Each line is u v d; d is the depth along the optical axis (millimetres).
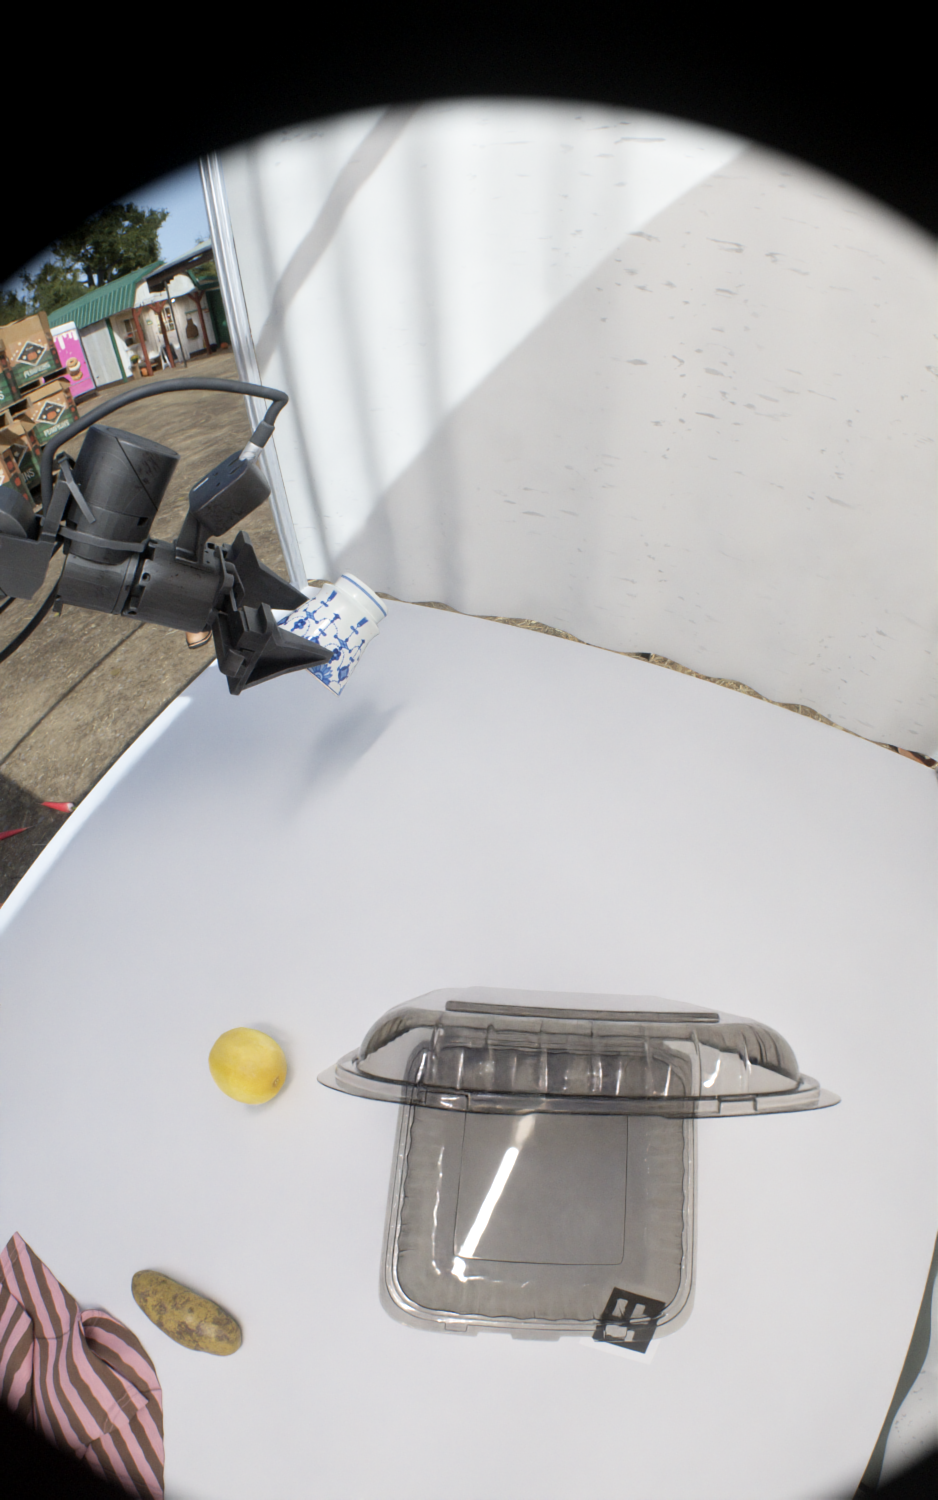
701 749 610
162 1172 360
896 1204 335
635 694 661
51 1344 255
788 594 547
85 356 8342
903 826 550
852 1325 283
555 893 510
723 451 453
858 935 477
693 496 512
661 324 365
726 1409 258
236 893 510
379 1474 235
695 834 545
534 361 449
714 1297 312
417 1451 248
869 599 503
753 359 361
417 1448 250
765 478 452
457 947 481
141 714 1703
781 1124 385
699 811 561
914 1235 317
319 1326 303
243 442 3688
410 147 267
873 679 565
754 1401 259
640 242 302
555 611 716
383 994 456
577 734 622
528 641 720
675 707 649
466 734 622
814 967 461
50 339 4433
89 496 222
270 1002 450
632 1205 358
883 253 228
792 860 527
